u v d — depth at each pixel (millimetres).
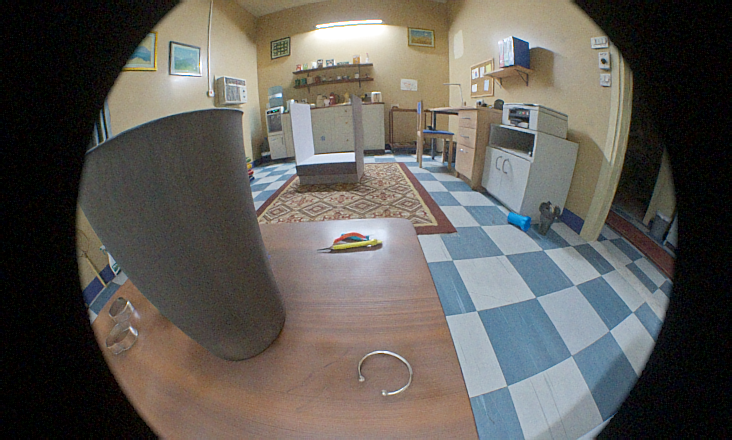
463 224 1197
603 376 280
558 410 272
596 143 755
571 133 962
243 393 174
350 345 256
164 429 81
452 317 645
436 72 2917
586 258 806
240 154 174
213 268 144
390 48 2688
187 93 1336
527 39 1007
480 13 1443
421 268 393
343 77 2878
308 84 2819
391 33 2526
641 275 555
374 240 458
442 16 2283
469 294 729
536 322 560
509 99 1611
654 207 923
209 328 156
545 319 560
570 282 685
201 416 125
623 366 259
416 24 2413
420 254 431
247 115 2741
